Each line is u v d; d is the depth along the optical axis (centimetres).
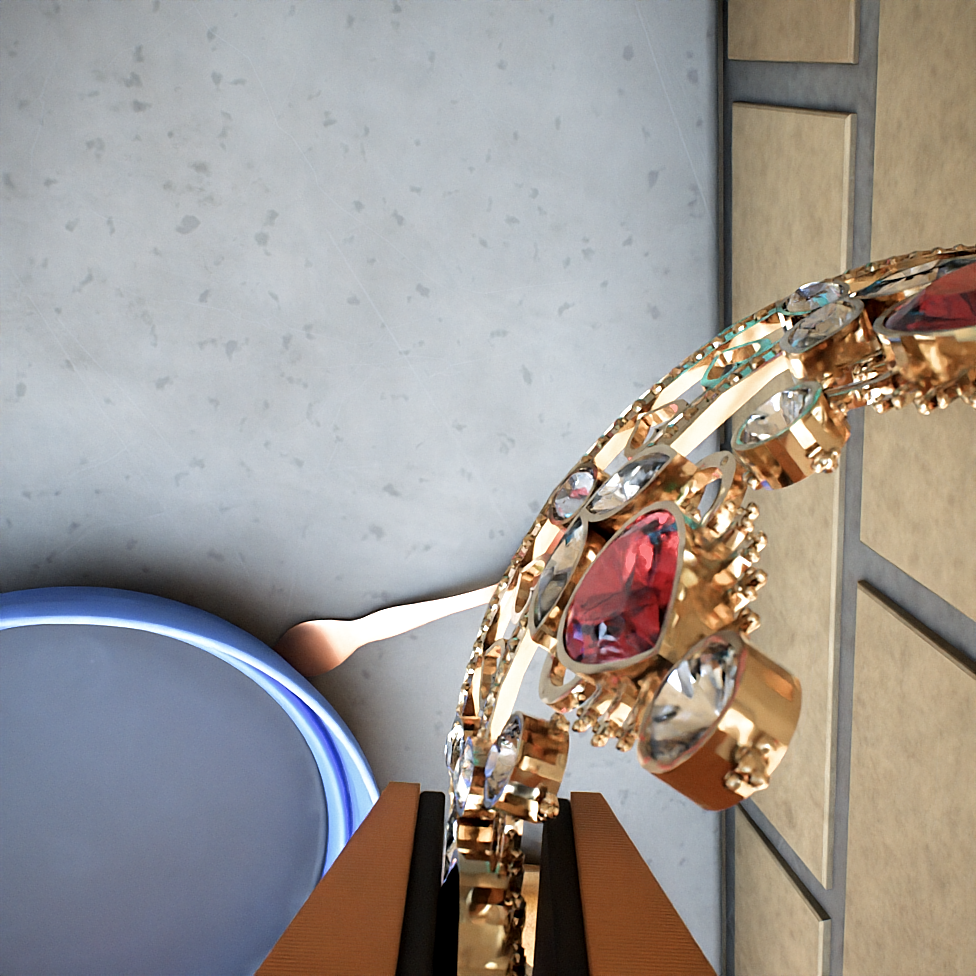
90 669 35.8
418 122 33.7
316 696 34.9
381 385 35.7
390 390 35.8
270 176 33.1
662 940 8.0
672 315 37.4
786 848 40.5
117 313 33.2
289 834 39.3
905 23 27.1
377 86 33.1
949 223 26.7
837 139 30.5
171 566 35.8
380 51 32.8
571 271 36.1
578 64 34.3
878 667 32.4
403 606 37.7
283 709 37.9
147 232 32.8
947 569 28.7
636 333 37.3
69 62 31.0
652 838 43.4
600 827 9.4
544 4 33.5
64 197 32.0
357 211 34.0
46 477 34.1
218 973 40.2
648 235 36.4
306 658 37.6
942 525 28.6
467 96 33.8
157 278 33.2
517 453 37.5
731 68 35.9
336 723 35.0
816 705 36.2
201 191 32.8
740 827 43.5
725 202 37.6
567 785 41.8
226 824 38.4
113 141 31.8
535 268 35.8
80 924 38.1
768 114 33.7
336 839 38.9
